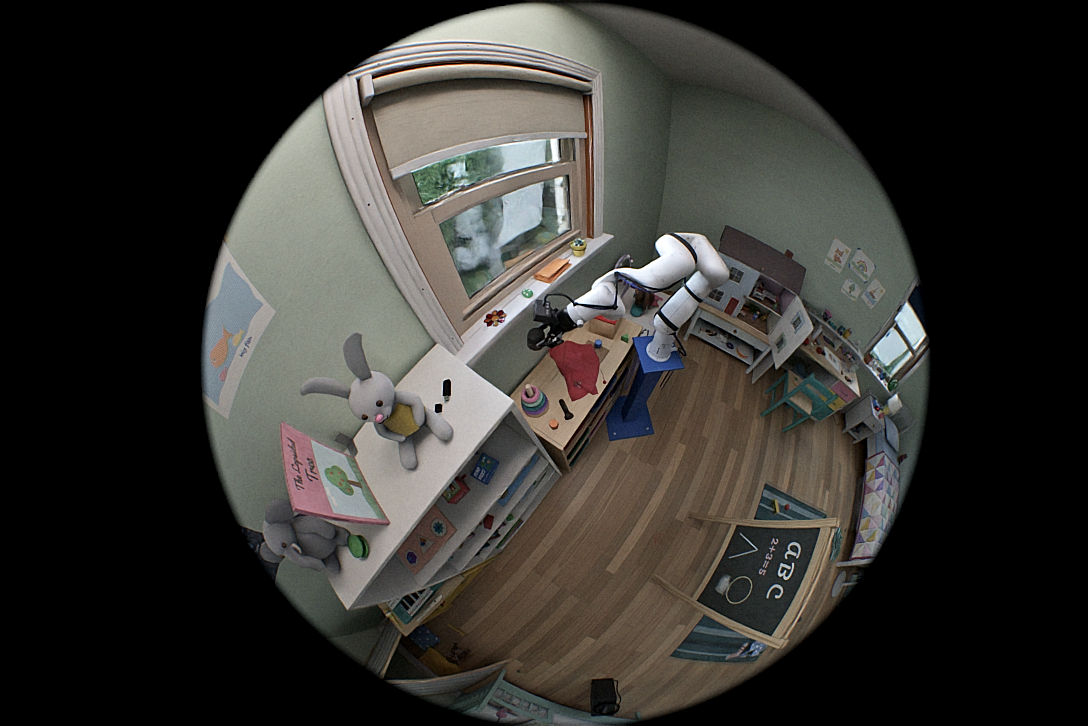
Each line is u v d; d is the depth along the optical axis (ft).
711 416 5.577
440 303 1.699
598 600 3.192
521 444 2.389
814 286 3.664
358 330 1.136
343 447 1.236
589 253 2.991
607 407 5.403
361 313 1.111
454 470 1.178
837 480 3.212
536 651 2.259
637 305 4.993
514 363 3.129
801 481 3.800
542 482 3.860
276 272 0.433
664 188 4.974
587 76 1.094
